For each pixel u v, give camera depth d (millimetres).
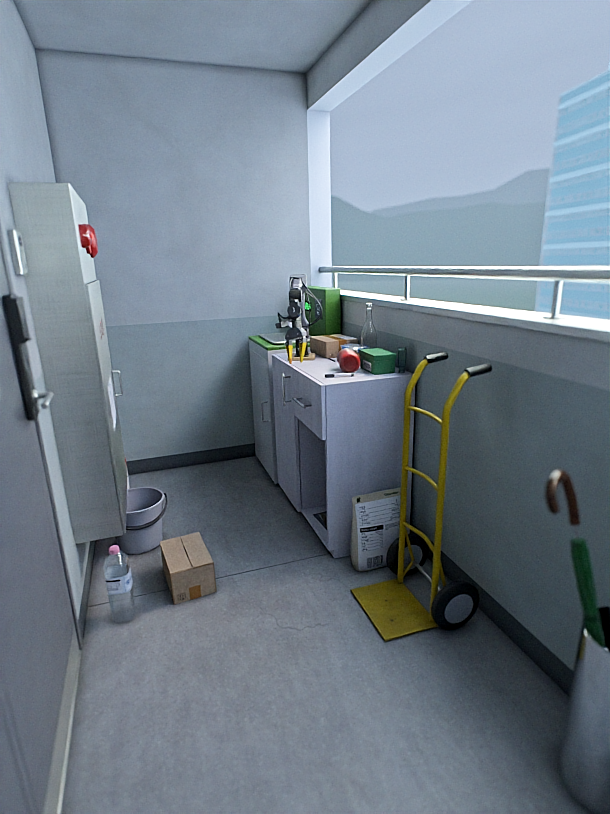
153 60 2732
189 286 3112
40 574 1383
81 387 1799
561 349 1424
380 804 1265
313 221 3252
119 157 2803
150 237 2965
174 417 3305
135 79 2729
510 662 1694
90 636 1872
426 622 1879
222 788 1316
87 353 1775
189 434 3369
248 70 2895
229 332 3270
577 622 1489
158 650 1794
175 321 3141
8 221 1511
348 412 2126
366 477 2246
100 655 1779
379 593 2048
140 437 3267
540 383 1515
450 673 1656
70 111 2673
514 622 1766
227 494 2987
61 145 2701
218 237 3089
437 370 2039
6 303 1348
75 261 1685
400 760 1375
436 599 1792
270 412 2928
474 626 1863
